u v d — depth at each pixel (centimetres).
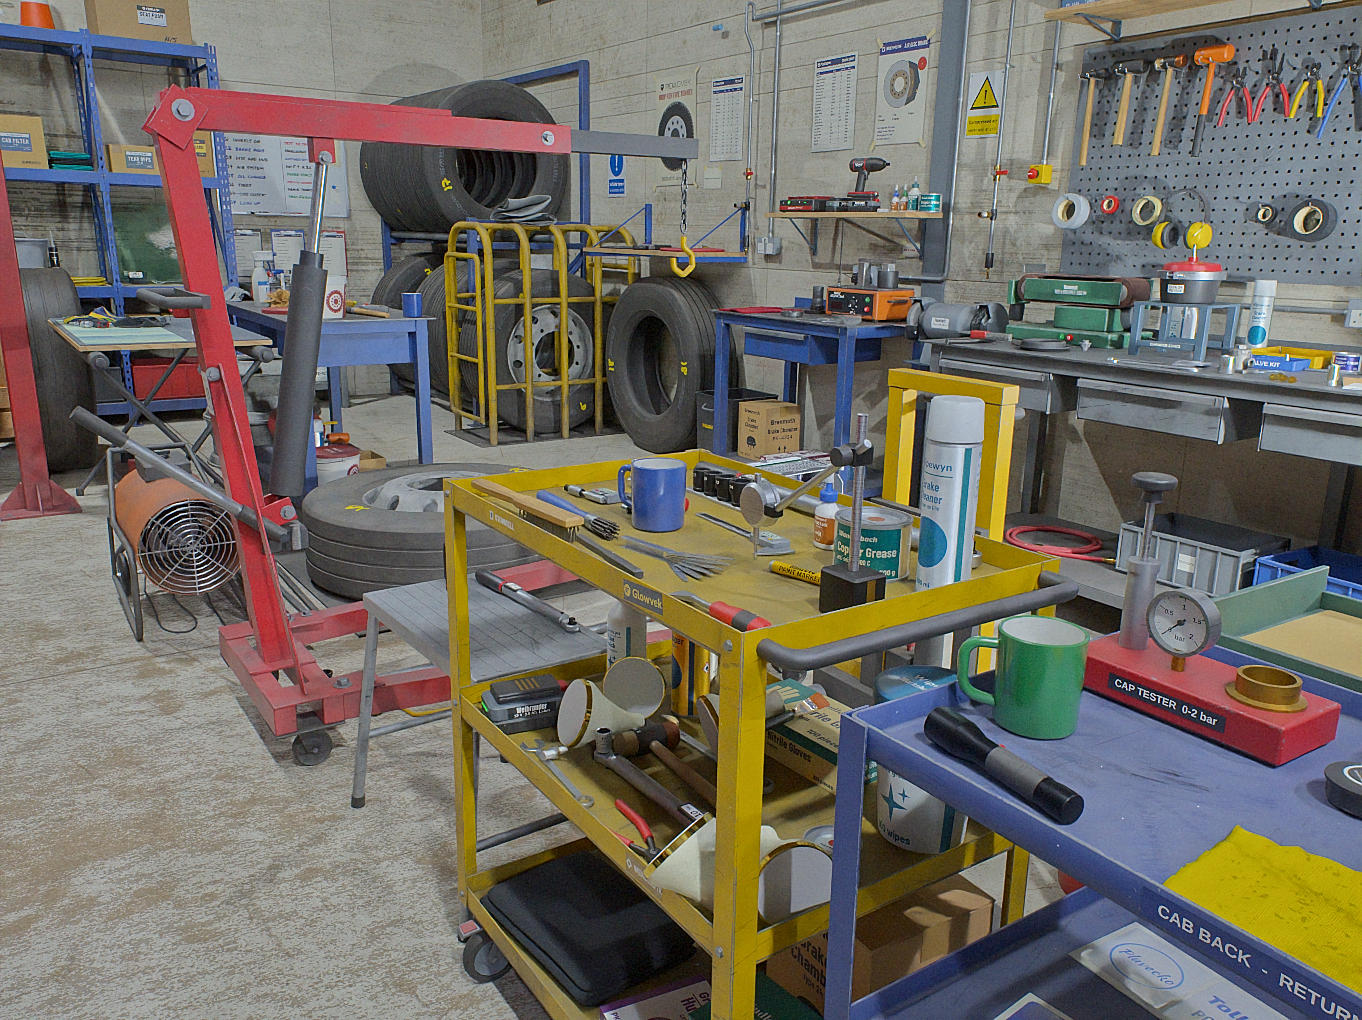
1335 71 330.1
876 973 136.8
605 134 293.4
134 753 266.3
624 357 644.0
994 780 93.0
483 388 632.7
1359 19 323.4
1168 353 357.3
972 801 86.8
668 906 127.3
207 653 327.6
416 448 630.9
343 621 311.1
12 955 194.2
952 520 125.9
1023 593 132.2
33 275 524.2
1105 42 392.9
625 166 669.3
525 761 157.7
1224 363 304.7
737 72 567.9
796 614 123.4
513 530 150.9
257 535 264.0
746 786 112.2
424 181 678.5
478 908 182.3
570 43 706.9
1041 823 81.2
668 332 654.2
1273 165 347.7
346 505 374.8
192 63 707.8
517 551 369.4
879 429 513.4
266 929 201.2
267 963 192.2
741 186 577.1
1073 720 100.7
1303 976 66.2
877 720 100.4
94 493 514.4
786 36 533.3
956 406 122.8
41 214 684.8
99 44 628.0
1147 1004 113.1
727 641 109.0
